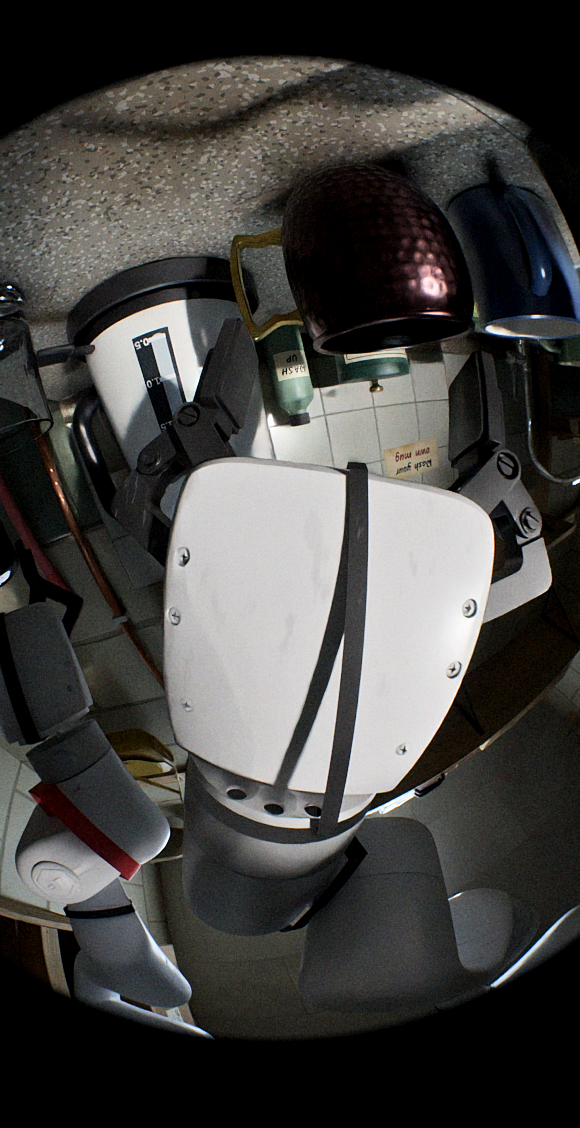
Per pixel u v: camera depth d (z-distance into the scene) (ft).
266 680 0.238
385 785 0.226
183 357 0.554
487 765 3.621
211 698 0.249
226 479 0.264
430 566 0.226
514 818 2.441
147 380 0.561
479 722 2.659
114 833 0.436
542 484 2.254
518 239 0.178
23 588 1.479
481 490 0.246
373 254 0.224
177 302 0.488
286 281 0.666
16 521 1.179
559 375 1.934
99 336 0.508
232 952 1.422
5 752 1.902
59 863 0.288
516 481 0.238
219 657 0.249
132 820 0.487
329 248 0.242
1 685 0.476
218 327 0.564
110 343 0.511
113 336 0.501
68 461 1.317
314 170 0.193
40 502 1.339
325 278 0.276
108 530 1.484
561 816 1.888
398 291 0.247
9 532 1.331
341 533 0.239
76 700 0.590
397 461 1.780
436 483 1.937
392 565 0.230
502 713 2.615
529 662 3.047
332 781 0.191
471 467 0.279
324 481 0.249
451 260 0.211
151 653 1.910
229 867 0.197
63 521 1.421
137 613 1.767
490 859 1.993
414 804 3.543
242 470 0.262
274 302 0.830
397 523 0.234
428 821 3.152
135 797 0.550
